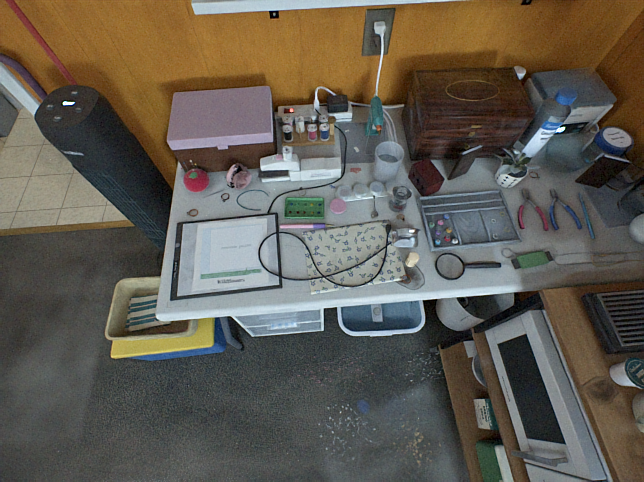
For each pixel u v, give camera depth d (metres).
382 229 0.806
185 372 1.353
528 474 0.815
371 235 0.799
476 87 0.805
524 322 0.784
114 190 0.905
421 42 0.854
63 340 1.413
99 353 1.388
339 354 1.381
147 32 0.777
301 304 0.727
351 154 0.914
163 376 1.346
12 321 1.451
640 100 0.848
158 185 1.014
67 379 1.343
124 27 0.763
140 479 1.190
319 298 0.730
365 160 0.904
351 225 0.812
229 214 0.830
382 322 1.407
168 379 1.341
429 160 0.840
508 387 0.873
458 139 0.829
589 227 0.802
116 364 1.368
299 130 0.899
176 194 0.859
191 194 0.858
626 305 0.630
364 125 0.957
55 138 0.731
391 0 0.554
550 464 0.667
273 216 0.819
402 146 0.929
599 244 0.787
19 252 1.603
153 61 0.840
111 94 0.914
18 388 1.329
